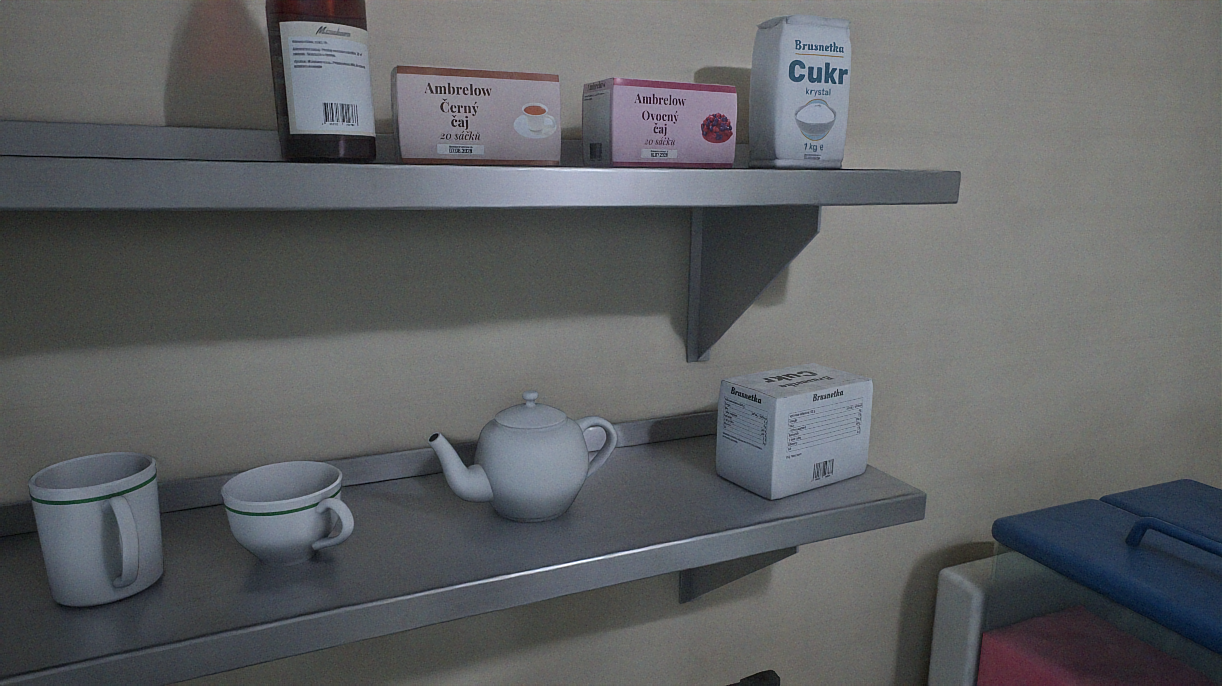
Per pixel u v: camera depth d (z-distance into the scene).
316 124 0.590
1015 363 1.196
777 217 0.787
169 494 0.754
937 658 1.129
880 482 0.845
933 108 1.032
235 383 0.762
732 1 0.886
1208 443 1.439
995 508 1.248
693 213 0.918
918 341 1.108
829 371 0.876
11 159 0.459
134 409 0.733
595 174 0.601
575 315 0.890
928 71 1.016
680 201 0.635
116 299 0.709
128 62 0.676
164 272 0.719
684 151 0.735
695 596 1.021
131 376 0.726
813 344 1.035
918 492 0.822
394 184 0.544
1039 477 1.275
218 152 0.711
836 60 0.780
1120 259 1.240
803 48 0.765
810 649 1.150
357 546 0.691
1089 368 1.267
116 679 0.540
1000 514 1.256
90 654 0.539
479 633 0.926
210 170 0.499
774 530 0.748
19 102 0.654
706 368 0.976
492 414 0.875
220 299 0.742
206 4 0.690
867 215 1.026
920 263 1.079
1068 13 1.089
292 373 0.781
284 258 0.756
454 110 0.645
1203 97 1.235
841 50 0.781
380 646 0.880
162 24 0.680
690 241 0.929
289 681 0.846
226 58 0.704
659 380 0.952
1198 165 1.265
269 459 0.790
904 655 1.234
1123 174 1.202
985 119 1.071
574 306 0.887
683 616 1.043
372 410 0.820
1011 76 1.073
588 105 0.730
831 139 0.798
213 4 0.692
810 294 1.016
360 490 0.811
